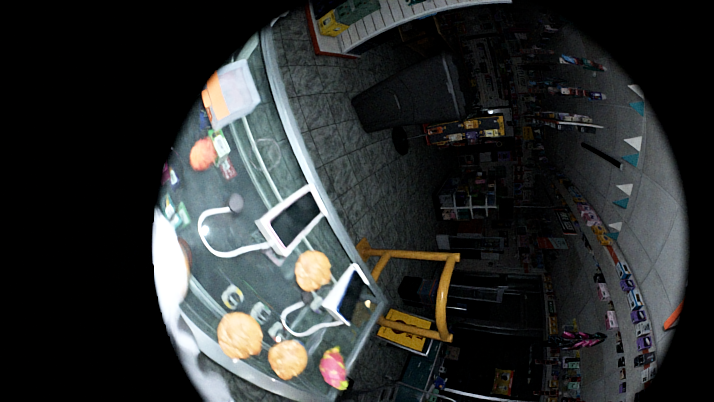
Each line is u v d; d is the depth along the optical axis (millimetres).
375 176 2058
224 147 246
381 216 2218
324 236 1456
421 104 1326
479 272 4869
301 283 376
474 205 3621
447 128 2076
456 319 3937
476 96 4416
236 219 491
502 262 4846
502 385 2562
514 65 3384
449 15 2727
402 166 2622
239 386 603
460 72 1073
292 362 312
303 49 821
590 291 1910
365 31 935
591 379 1261
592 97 960
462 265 5165
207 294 365
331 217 489
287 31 568
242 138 700
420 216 3292
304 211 365
